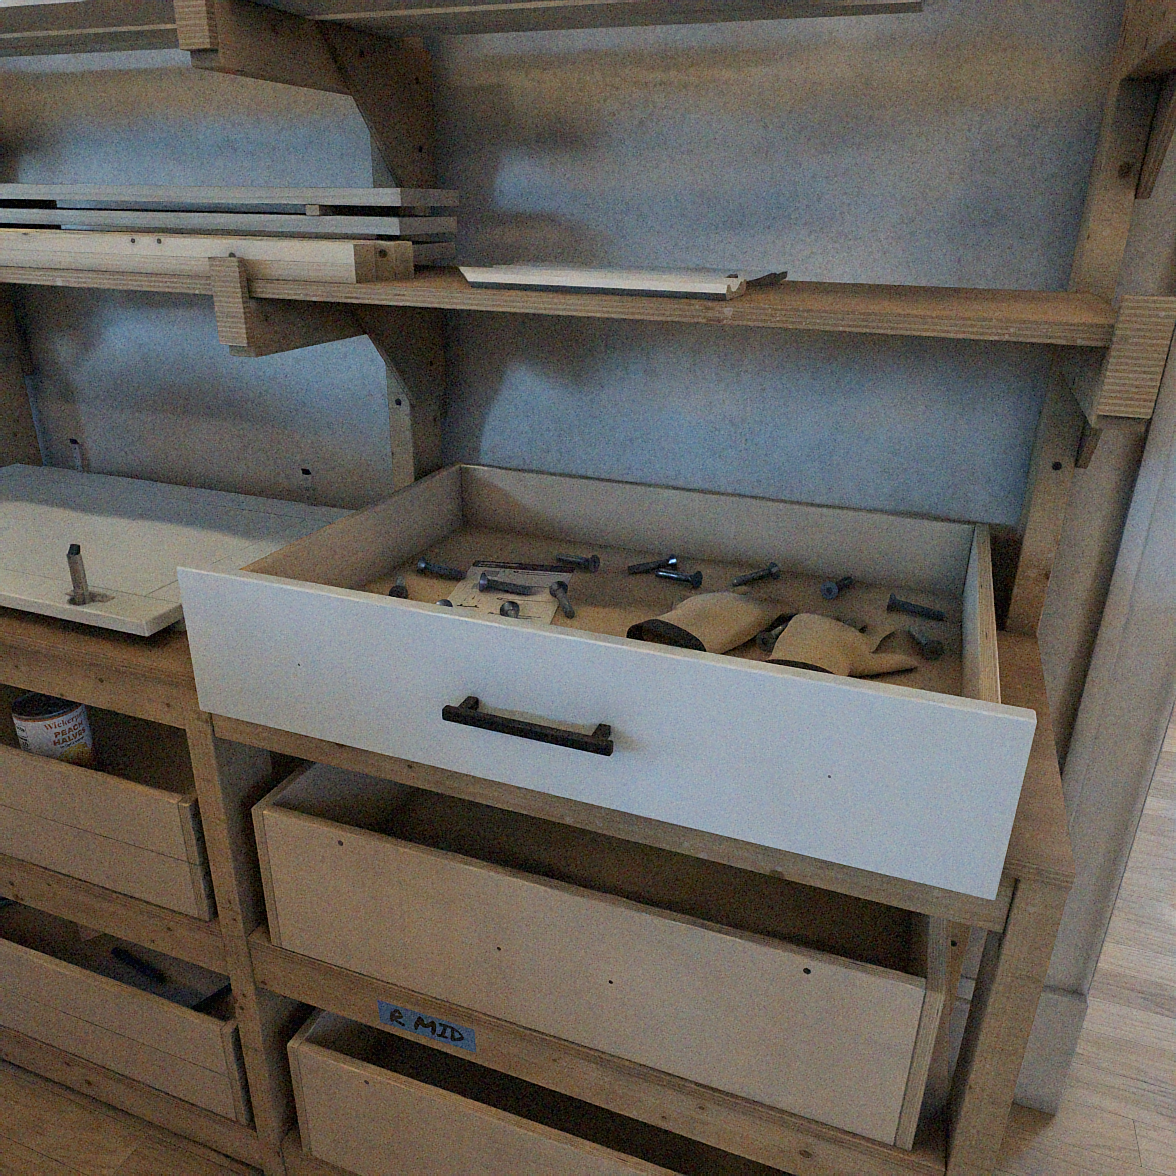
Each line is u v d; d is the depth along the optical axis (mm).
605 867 1254
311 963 1124
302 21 1002
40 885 1282
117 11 994
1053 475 1057
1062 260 1072
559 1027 1014
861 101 1087
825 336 1195
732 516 1262
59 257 1082
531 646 805
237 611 916
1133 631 1174
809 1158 948
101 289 1586
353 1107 1202
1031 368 1123
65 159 1516
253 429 1577
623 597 1170
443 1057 1406
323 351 1472
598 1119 1315
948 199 1091
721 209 1184
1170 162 1004
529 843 1298
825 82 1093
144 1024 1318
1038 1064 1438
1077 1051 1574
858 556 1220
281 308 1040
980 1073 831
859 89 1083
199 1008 1363
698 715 770
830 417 1229
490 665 828
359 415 1491
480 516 1406
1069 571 1191
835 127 1106
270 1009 1226
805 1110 931
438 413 1405
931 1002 832
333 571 1122
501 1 914
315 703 923
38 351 1688
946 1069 990
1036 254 1079
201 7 879
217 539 1291
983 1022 813
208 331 1538
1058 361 1028
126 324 1594
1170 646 1171
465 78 1240
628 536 1329
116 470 1725
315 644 894
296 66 1004
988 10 1013
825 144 1116
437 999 1067
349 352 1456
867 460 1232
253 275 997
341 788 1211
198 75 1378
